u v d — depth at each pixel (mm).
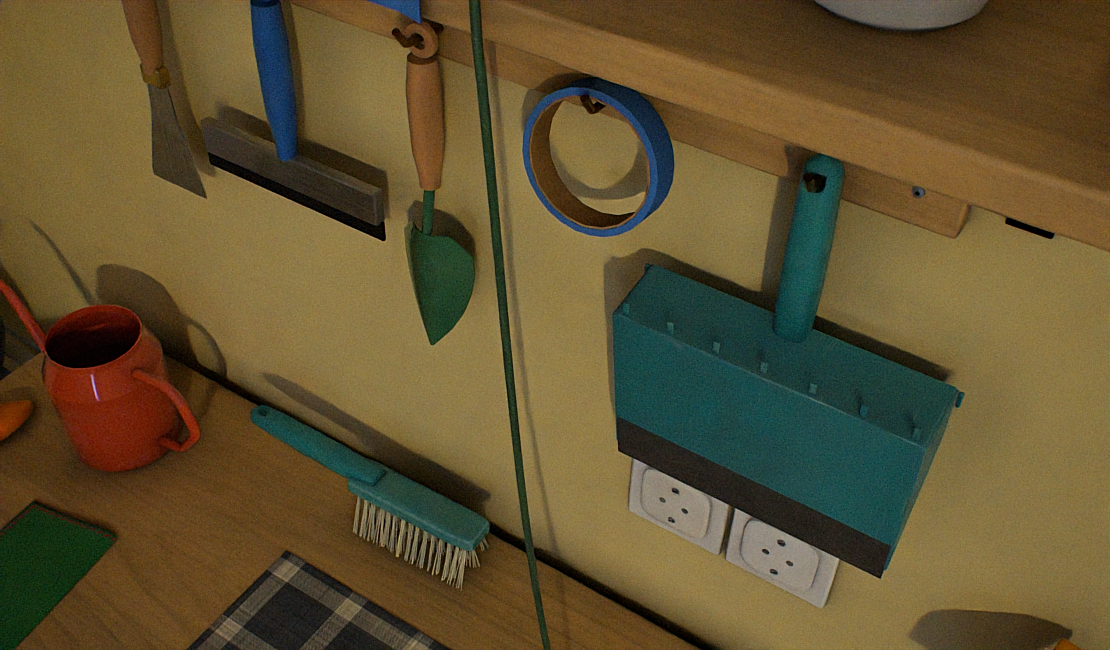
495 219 492
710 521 856
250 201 968
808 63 401
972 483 699
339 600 986
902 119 375
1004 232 586
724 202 678
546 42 433
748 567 864
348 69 798
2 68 1074
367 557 1020
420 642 957
